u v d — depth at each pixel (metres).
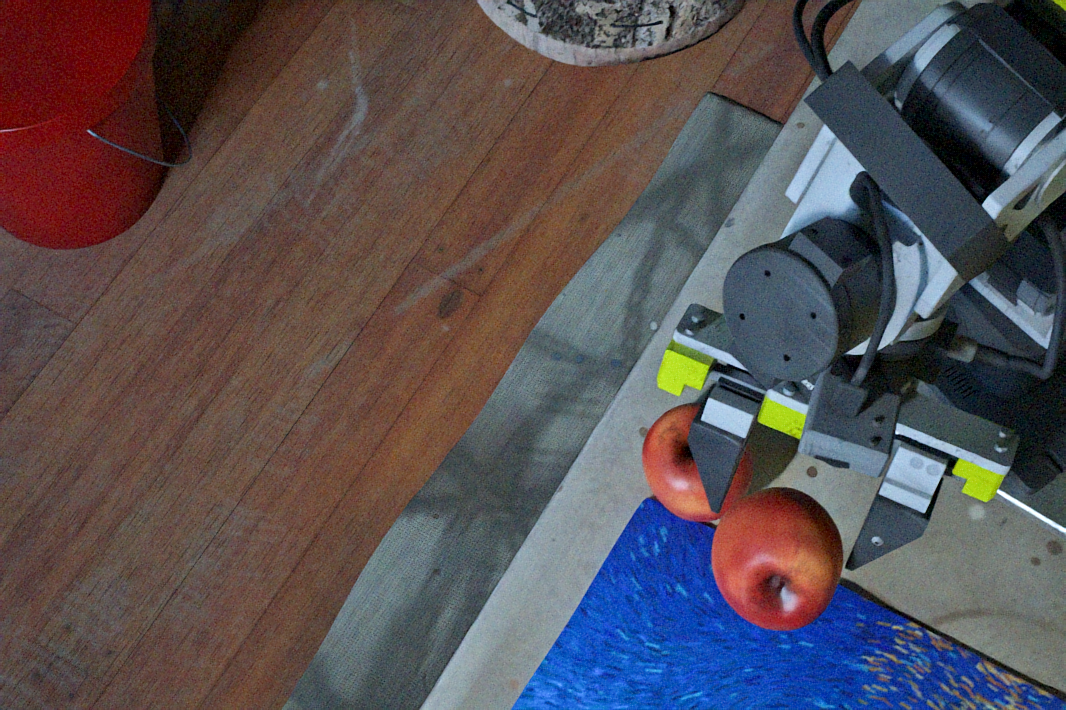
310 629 1.780
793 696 0.986
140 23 1.770
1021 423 1.051
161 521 1.832
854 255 0.694
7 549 1.816
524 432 1.878
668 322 1.104
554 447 1.873
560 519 1.041
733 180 2.031
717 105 2.077
